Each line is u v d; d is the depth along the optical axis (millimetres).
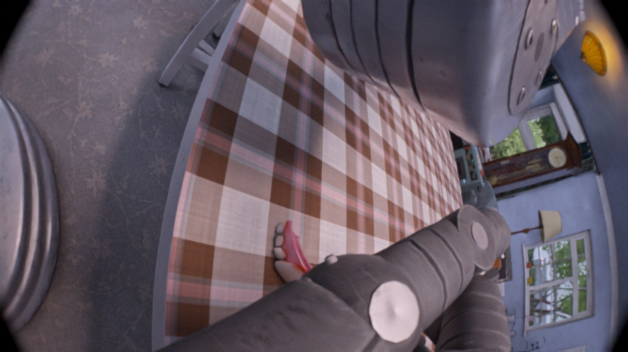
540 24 58
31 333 287
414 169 410
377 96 360
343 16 92
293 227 178
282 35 219
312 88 235
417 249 61
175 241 114
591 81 1575
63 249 455
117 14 648
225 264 133
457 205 670
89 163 567
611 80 1128
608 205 1764
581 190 2180
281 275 157
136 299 594
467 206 79
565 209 2322
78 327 419
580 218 2118
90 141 576
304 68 233
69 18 479
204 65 725
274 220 167
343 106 272
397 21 72
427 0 59
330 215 212
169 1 846
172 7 858
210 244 129
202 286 119
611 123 1385
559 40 138
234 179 150
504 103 75
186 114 869
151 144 745
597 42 1023
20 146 249
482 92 64
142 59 743
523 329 2257
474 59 57
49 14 403
